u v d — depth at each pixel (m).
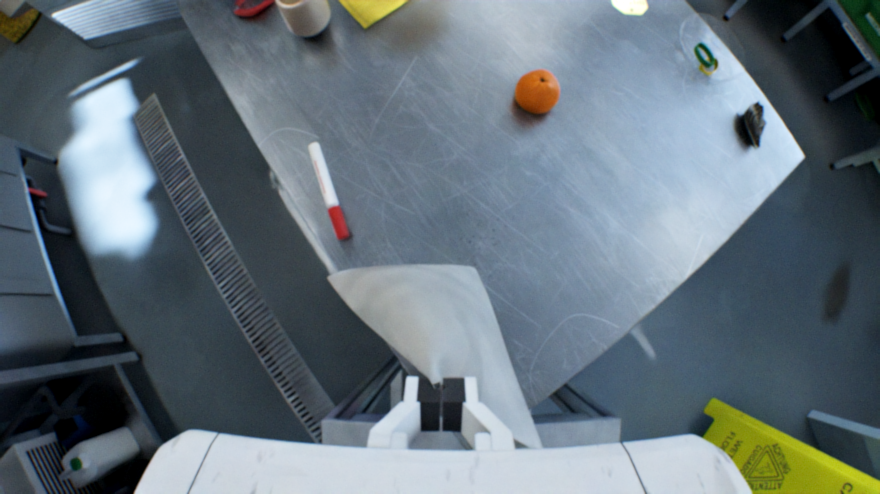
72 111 1.565
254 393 1.396
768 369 1.304
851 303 1.300
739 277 1.345
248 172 1.473
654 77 0.512
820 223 1.341
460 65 0.526
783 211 1.356
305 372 1.396
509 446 0.131
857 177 1.345
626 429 1.320
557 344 0.487
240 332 1.419
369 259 0.508
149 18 1.426
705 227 0.490
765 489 0.877
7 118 1.605
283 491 0.105
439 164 0.515
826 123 1.376
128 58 1.568
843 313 1.299
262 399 1.393
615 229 0.496
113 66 1.571
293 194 0.521
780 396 1.290
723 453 0.109
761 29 1.431
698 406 1.311
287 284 1.426
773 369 1.303
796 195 1.358
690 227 0.491
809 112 1.385
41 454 1.011
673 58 0.514
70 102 1.571
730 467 0.102
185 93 1.525
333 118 0.528
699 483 0.101
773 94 1.401
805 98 1.392
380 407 1.372
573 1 0.528
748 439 1.047
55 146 1.553
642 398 1.327
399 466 0.115
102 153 1.526
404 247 0.507
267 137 0.530
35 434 1.215
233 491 0.103
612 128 0.508
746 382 1.306
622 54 0.517
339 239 0.500
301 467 0.113
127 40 1.573
